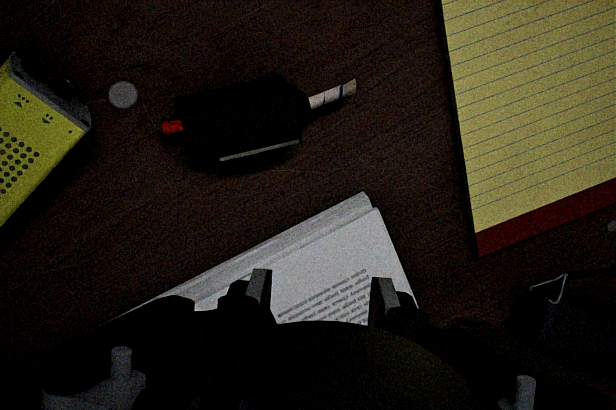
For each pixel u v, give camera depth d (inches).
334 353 4.94
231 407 4.36
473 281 22.00
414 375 4.90
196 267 18.94
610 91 19.97
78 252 17.77
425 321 8.78
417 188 19.89
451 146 19.61
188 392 4.99
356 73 17.85
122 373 7.30
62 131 14.87
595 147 20.69
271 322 7.81
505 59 18.55
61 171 16.75
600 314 23.01
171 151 17.33
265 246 19.08
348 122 18.38
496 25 18.04
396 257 19.50
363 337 5.30
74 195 17.10
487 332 8.56
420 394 4.62
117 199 17.46
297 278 18.84
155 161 17.32
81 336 7.60
